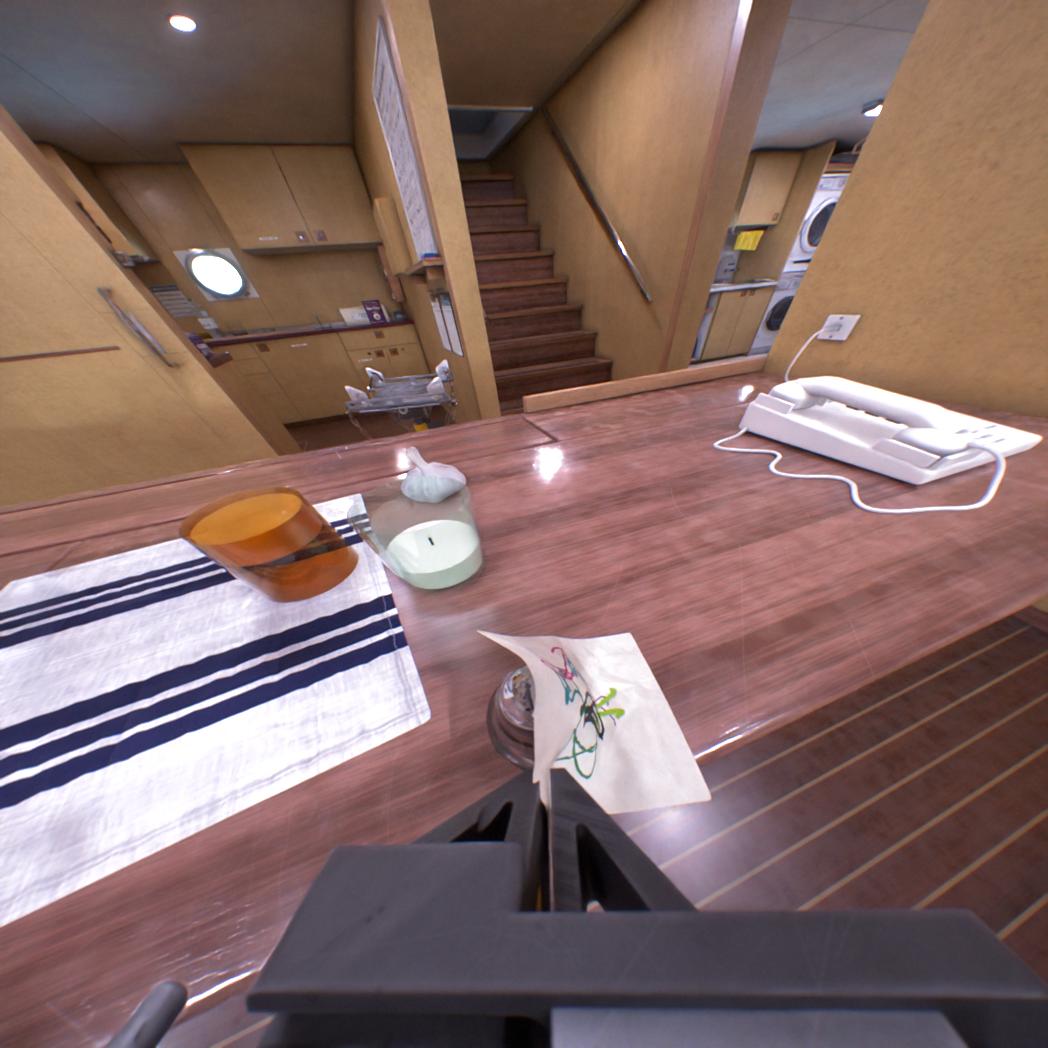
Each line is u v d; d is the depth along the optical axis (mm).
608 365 2167
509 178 2309
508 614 213
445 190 1009
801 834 624
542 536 277
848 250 484
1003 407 415
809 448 355
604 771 137
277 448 1404
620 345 2009
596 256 1895
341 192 2171
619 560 246
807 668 170
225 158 1931
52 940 114
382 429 2810
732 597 211
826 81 1835
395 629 209
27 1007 103
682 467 357
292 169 2039
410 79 845
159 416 1143
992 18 328
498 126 2116
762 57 1031
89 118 1556
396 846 53
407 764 149
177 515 356
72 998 104
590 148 1639
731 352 3917
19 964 110
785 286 3535
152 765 156
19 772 157
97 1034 98
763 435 396
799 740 748
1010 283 376
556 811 78
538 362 2189
